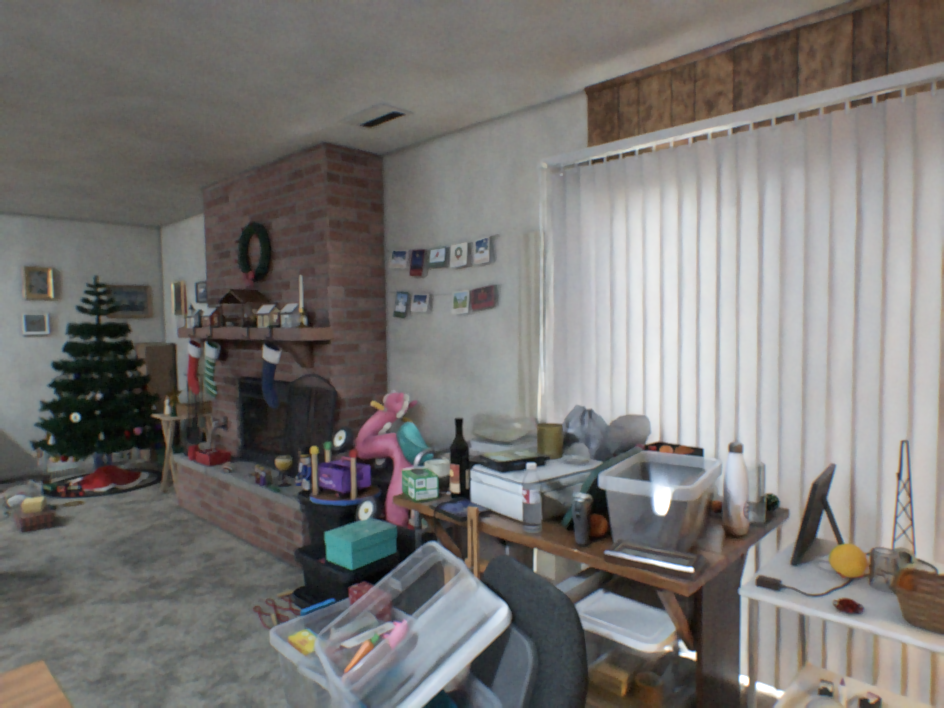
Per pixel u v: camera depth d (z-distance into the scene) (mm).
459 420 2262
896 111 1894
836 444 2057
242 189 4247
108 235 6107
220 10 2017
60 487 4929
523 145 3042
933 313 1860
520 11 2056
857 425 2010
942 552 1869
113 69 2469
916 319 1883
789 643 2197
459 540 2449
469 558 2025
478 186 3267
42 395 5745
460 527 2441
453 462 2258
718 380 2320
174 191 4756
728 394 2302
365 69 2509
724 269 2286
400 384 3811
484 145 3222
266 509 3702
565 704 1170
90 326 5182
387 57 2398
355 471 2999
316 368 3703
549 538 1850
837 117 2002
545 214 2772
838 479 2060
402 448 3065
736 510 1832
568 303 2773
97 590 3205
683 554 1646
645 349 2521
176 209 5503
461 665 1284
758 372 2213
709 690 1810
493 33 2211
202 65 2444
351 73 2547
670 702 1818
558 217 2793
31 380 5680
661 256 2448
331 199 3561
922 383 1885
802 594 1604
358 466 3100
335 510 2958
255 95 2776
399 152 3702
